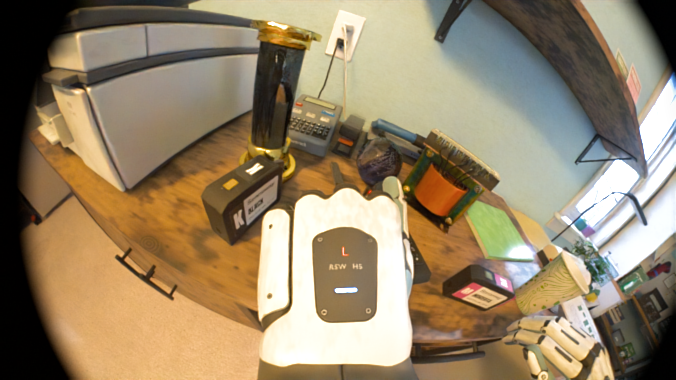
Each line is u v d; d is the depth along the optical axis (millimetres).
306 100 383
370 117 481
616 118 195
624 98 131
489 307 183
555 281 165
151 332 370
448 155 232
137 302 404
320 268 70
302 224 85
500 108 403
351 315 58
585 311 281
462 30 304
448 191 250
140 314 384
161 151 155
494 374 321
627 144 209
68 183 77
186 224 143
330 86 436
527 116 395
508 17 242
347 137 319
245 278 137
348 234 82
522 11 192
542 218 631
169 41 103
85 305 237
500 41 296
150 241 113
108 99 69
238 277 135
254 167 160
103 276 359
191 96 172
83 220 403
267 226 84
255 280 140
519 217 557
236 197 130
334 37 352
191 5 267
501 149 477
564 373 58
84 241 363
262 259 74
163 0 137
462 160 229
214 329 515
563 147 417
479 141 476
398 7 297
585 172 446
